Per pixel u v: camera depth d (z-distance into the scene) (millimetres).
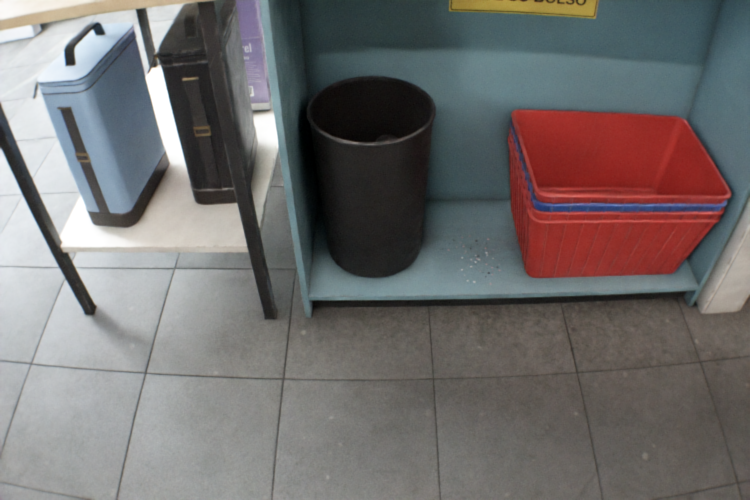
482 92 1223
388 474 1017
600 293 1224
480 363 1186
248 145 1245
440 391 1142
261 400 1131
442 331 1247
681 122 1233
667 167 1295
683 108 1229
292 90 1018
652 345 1196
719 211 1069
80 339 1230
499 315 1273
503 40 1135
